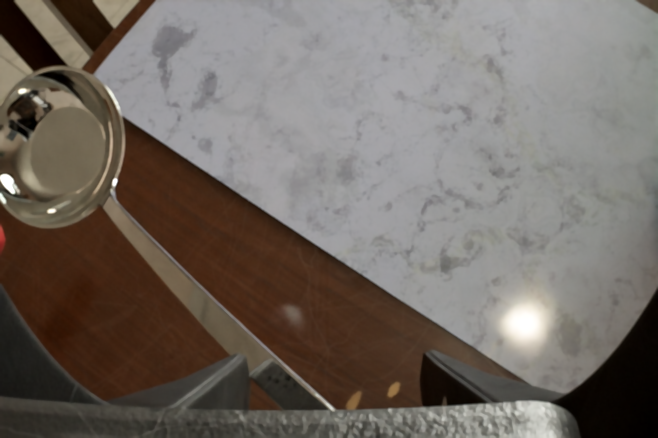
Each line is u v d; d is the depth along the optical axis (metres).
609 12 0.418
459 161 0.399
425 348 0.370
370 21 0.436
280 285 0.391
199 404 0.104
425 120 0.409
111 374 0.387
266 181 0.410
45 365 0.052
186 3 0.460
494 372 0.361
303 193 0.405
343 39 0.434
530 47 0.416
